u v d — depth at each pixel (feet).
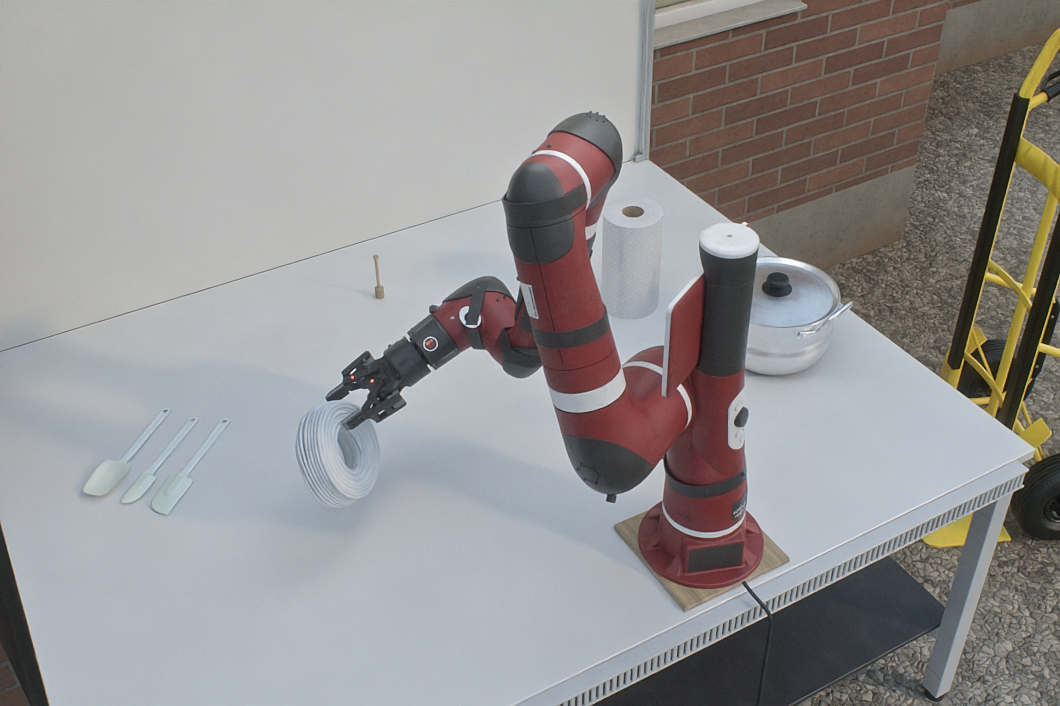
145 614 6.199
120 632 6.108
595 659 5.910
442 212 9.287
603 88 9.427
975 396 10.755
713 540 6.157
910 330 12.093
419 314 8.282
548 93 9.183
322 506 6.803
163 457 7.117
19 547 6.598
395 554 6.497
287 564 6.455
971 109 15.991
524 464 7.046
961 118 15.789
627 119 9.725
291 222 8.648
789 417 7.333
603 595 6.236
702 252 5.259
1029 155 8.808
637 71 9.508
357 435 6.360
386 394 6.290
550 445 7.175
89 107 7.457
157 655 5.986
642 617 6.114
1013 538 9.799
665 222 9.184
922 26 11.715
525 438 7.230
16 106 7.230
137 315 8.344
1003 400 9.308
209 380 7.745
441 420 7.379
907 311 12.355
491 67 8.794
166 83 7.622
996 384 9.763
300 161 8.415
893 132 12.359
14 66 7.099
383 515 6.735
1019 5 16.956
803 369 7.609
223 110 7.917
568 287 4.952
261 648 6.008
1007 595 9.322
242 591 6.310
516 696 5.746
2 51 7.020
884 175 12.666
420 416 7.414
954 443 7.113
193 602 6.257
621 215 7.848
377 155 8.708
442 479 6.959
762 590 6.252
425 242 9.027
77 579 6.401
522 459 7.081
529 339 5.931
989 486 6.831
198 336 8.132
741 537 6.185
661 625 6.070
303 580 6.362
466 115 8.912
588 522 6.658
